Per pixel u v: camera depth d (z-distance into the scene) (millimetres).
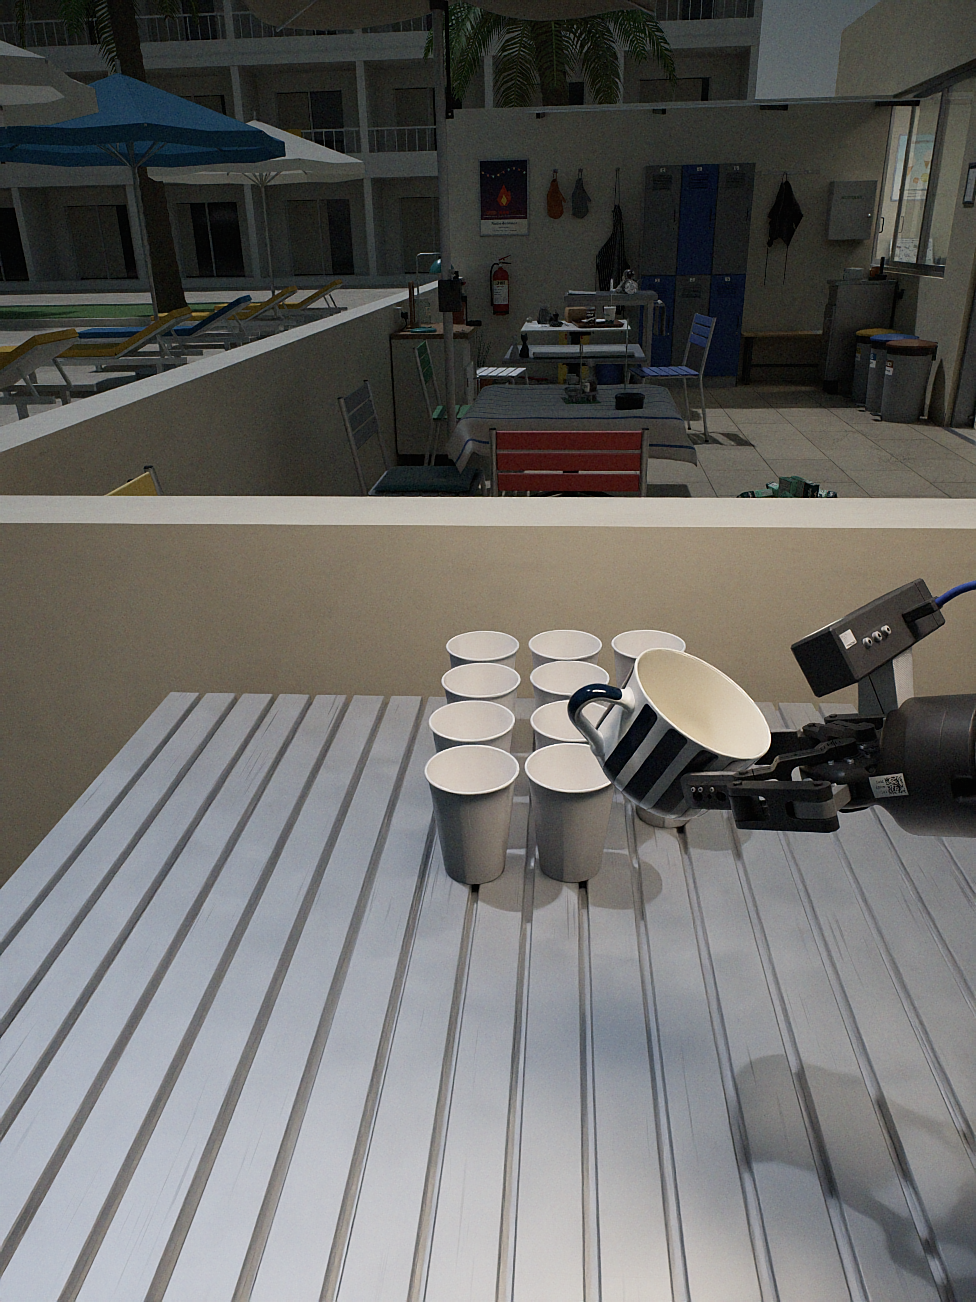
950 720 479
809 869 930
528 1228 600
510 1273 586
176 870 949
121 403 2278
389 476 3601
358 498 1404
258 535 1294
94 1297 566
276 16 4207
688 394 8265
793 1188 621
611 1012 765
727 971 804
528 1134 663
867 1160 639
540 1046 734
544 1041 739
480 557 1279
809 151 8161
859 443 6256
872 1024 748
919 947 827
